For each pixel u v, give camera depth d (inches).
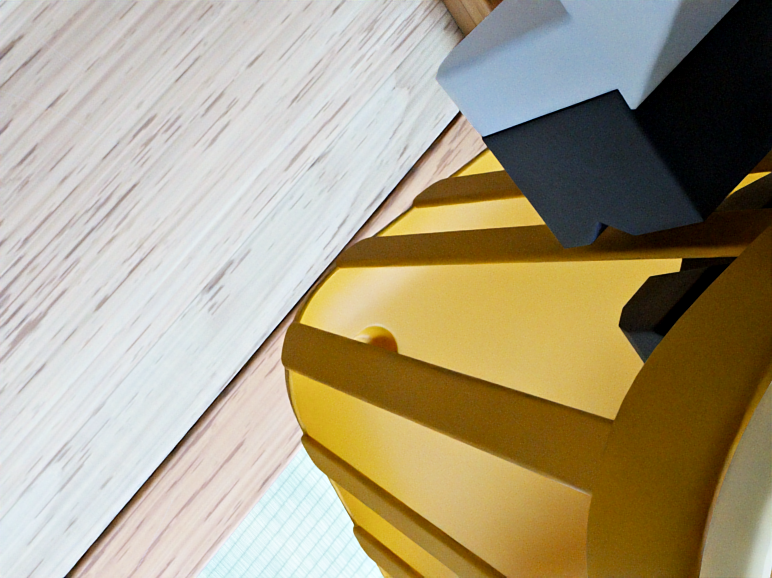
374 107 14.46
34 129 12.45
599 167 3.13
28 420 12.81
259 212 13.87
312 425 5.38
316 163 14.16
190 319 13.61
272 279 14.06
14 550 12.92
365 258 4.82
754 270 2.66
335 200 14.35
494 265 5.82
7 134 12.32
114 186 12.96
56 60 12.47
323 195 14.26
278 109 13.82
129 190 13.05
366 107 14.41
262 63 13.65
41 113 12.47
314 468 51.56
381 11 14.34
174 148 13.25
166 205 13.29
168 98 13.14
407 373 3.99
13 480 12.81
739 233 3.20
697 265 3.77
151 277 13.31
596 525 2.71
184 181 13.36
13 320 12.60
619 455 2.65
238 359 13.97
